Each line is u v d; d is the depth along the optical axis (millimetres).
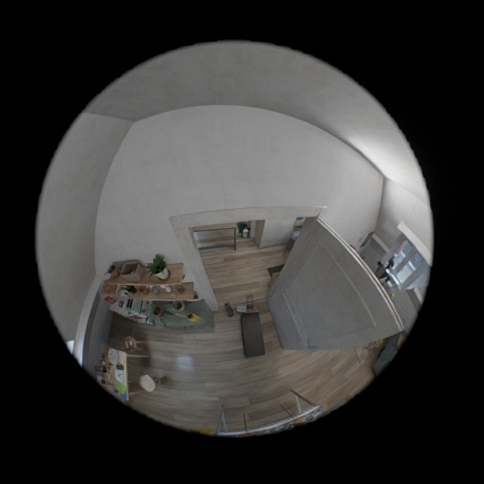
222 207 663
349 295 497
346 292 527
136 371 747
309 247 936
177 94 163
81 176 163
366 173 580
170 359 1171
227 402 641
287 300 1361
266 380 957
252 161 513
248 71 90
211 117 336
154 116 260
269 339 1564
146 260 823
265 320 1860
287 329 1319
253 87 163
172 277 800
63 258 178
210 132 386
